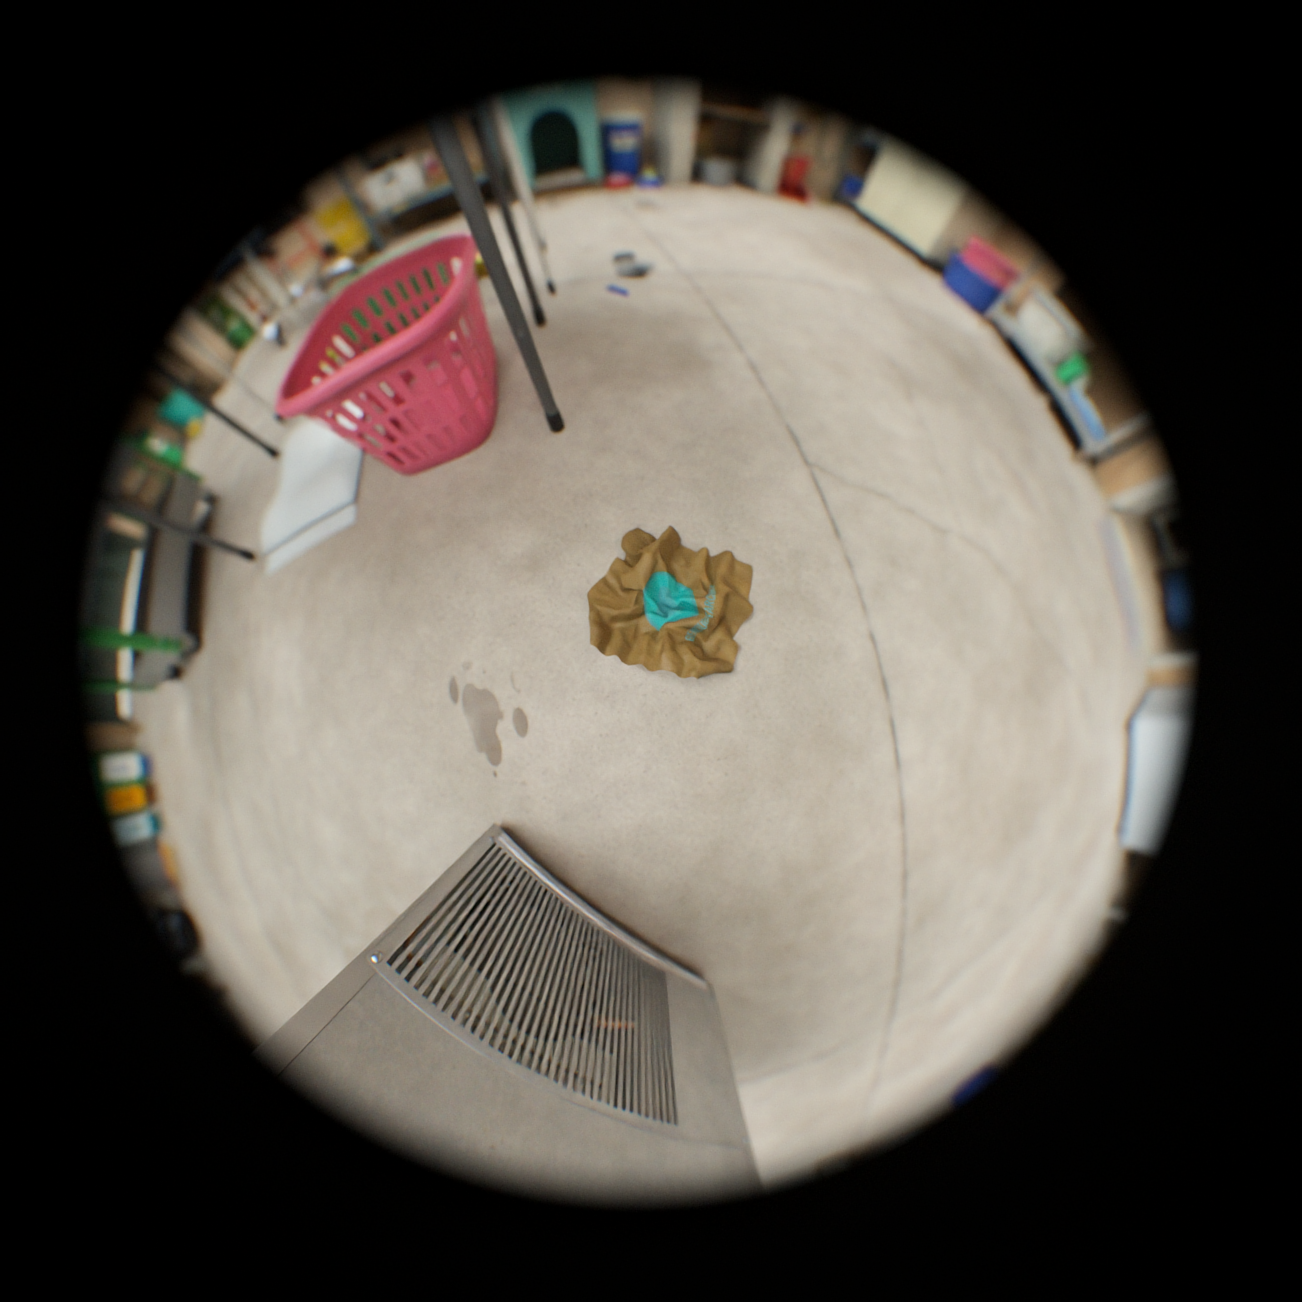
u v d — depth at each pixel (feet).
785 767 1.220
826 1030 0.977
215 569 1.386
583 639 1.293
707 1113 0.365
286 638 1.301
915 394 1.536
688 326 1.570
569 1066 0.405
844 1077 0.864
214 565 1.392
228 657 1.285
